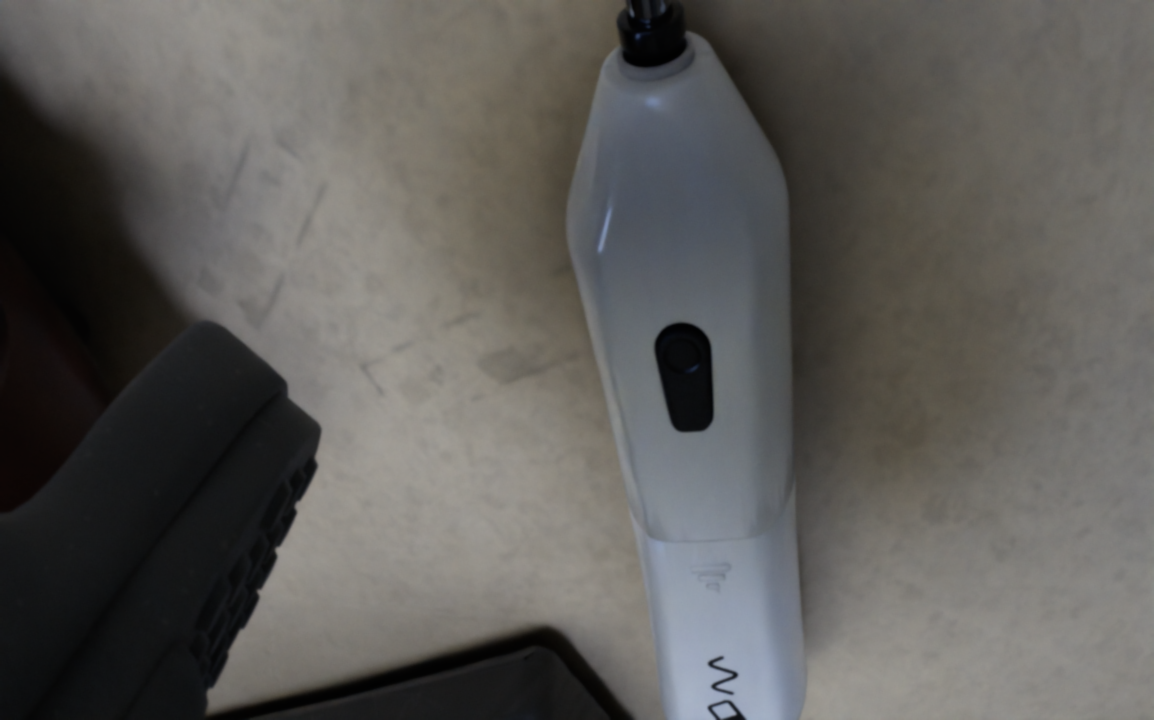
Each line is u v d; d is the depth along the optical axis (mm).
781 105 110
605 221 98
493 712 167
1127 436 132
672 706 151
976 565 153
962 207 114
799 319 128
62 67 118
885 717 183
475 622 180
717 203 95
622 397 111
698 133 93
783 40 105
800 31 104
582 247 102
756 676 141
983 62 102
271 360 146
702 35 106
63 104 122
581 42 109
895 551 153
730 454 114
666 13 92
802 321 128
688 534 123
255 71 116
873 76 106
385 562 173
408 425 150
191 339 54
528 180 121
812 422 139
